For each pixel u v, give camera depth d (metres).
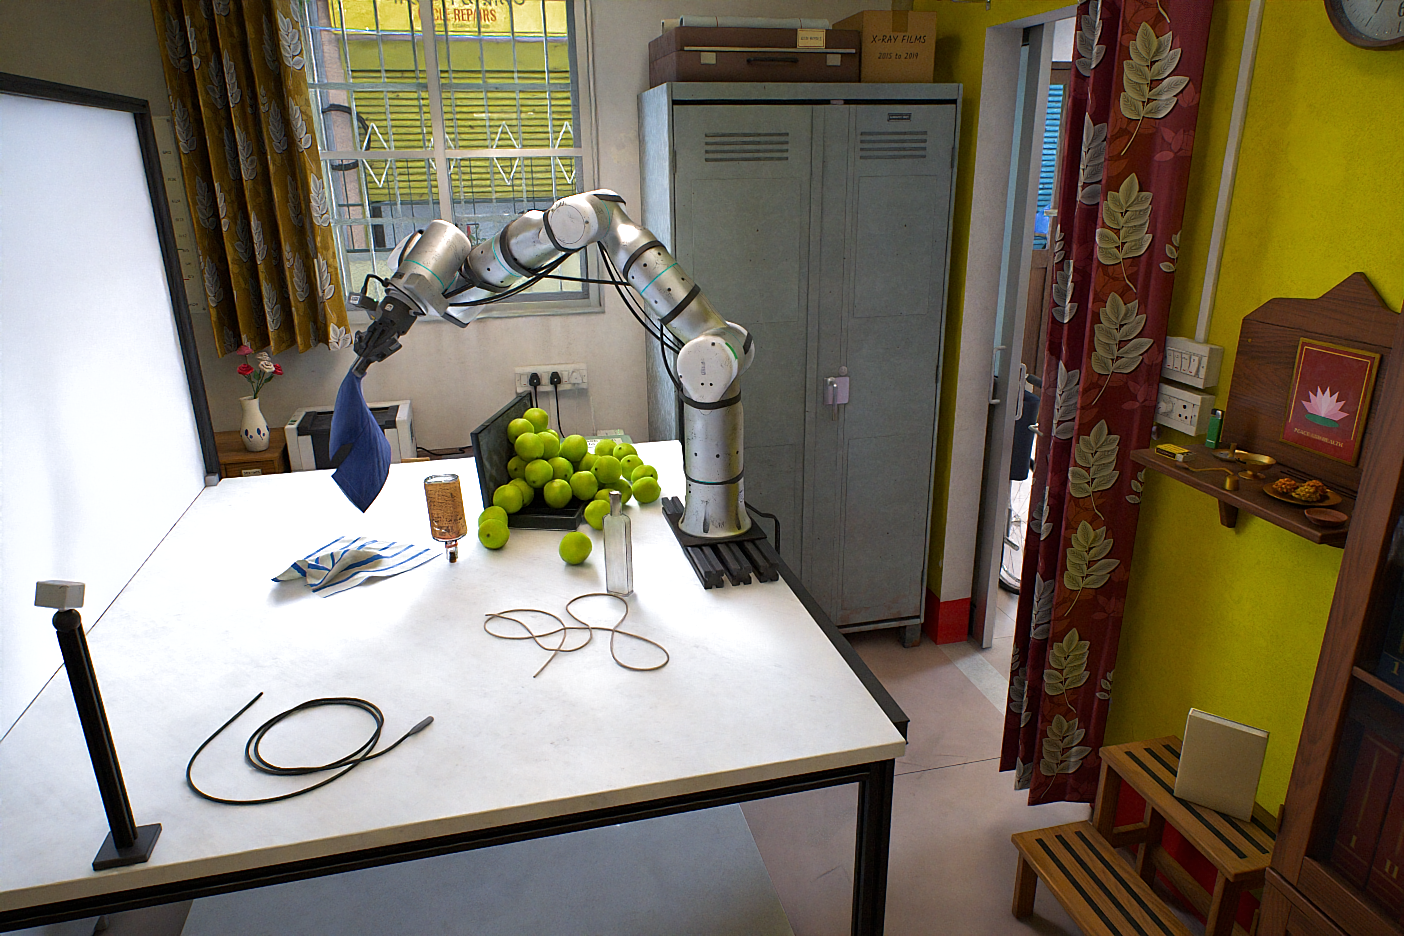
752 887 1.934
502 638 1.625
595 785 1.239
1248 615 1.899
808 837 2.400
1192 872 2.130
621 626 1.660
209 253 2.710
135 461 1.962
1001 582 3.766
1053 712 2.290
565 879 1.963
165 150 2.714
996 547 3.157
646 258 1.866
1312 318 1.674
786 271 2.753
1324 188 1.643
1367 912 1.297
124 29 2.604
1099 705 2.288
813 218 2.718
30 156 1.617
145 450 2.024
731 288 2.731
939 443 3.173
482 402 3.174
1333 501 1.551
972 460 3.117
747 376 2.833
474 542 2.036
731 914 1.866
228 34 2.548
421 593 1.799
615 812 1.265
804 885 2.243
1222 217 1.858
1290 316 1.720
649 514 2.181
